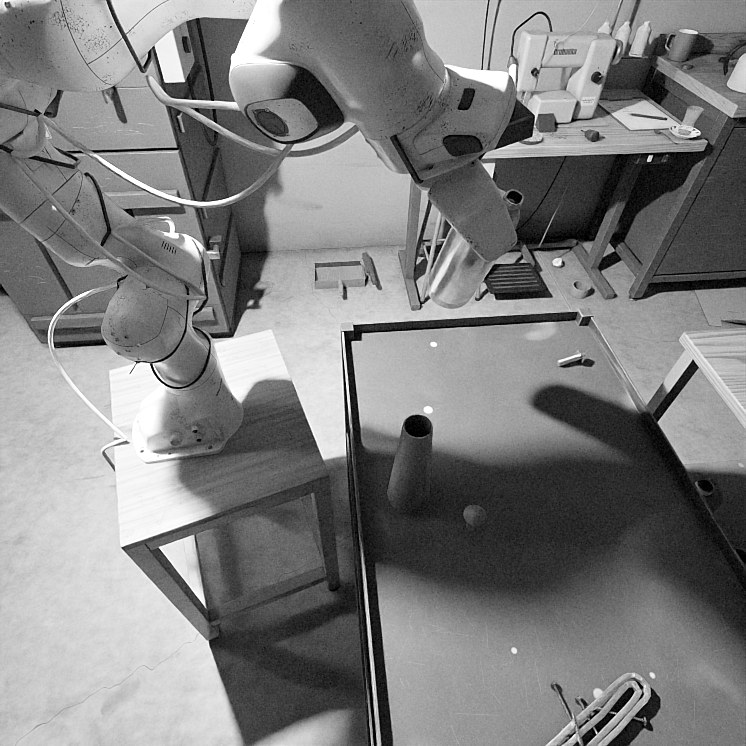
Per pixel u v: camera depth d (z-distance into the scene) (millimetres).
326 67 363
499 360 904
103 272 1799
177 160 1526
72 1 417
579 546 667
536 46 1648
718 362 947
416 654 577
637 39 1892
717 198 1950
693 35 1898
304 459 966
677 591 629
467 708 542
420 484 651
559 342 937
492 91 397
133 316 681
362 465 750
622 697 550
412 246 2238
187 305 758
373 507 703
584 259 2493
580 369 890
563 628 598
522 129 467
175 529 870
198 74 1756
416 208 2097
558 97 1767
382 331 954
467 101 399
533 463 755
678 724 534
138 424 1008
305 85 379
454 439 784
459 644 585
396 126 402
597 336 937
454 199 448
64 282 1883
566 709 538
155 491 916
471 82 406
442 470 746
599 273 2413
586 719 536
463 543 669
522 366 894
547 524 688
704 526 688
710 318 2240
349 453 1126
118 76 483
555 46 1658
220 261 1980
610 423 808
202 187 1763
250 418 1032
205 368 860
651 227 2210
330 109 399
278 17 345
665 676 565
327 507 1033
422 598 620
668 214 2029
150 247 738
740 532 1272
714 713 541
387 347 924
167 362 801
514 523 689
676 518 696
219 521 911
